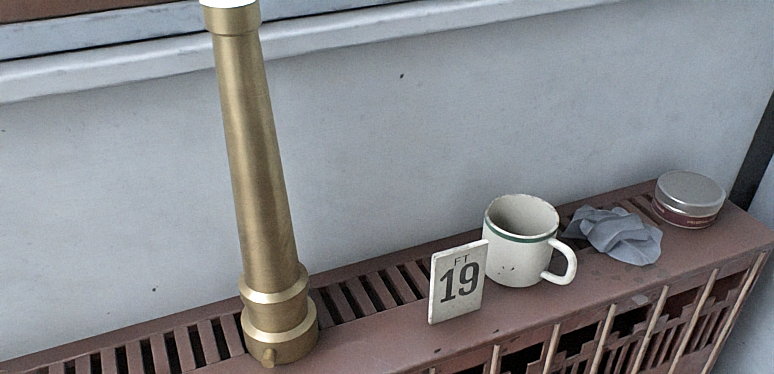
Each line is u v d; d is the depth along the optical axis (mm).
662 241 691
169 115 490
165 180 521
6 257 505
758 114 796
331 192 598
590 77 644
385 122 575
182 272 583
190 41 453
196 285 598
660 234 697
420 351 569
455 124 609
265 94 423
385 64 540
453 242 691
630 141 728
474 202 684
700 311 731
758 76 752
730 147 814
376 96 555
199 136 510
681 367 802
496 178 675
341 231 631
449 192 660
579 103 659
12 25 412
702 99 735
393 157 603
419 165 622
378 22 489
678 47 669
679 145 769
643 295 624
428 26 509
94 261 539
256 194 458
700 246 684
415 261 670
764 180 846
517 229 669
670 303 880
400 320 599
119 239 536
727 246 684
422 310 609
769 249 709
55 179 484
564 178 720
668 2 627
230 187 550
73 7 421
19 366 557
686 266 658
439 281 560
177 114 492
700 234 700
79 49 443
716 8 658
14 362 560
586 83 647
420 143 606
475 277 577
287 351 549
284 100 522
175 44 449
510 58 589
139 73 440
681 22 650
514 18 539
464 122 612
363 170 597
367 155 589
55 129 462
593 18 601
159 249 558
